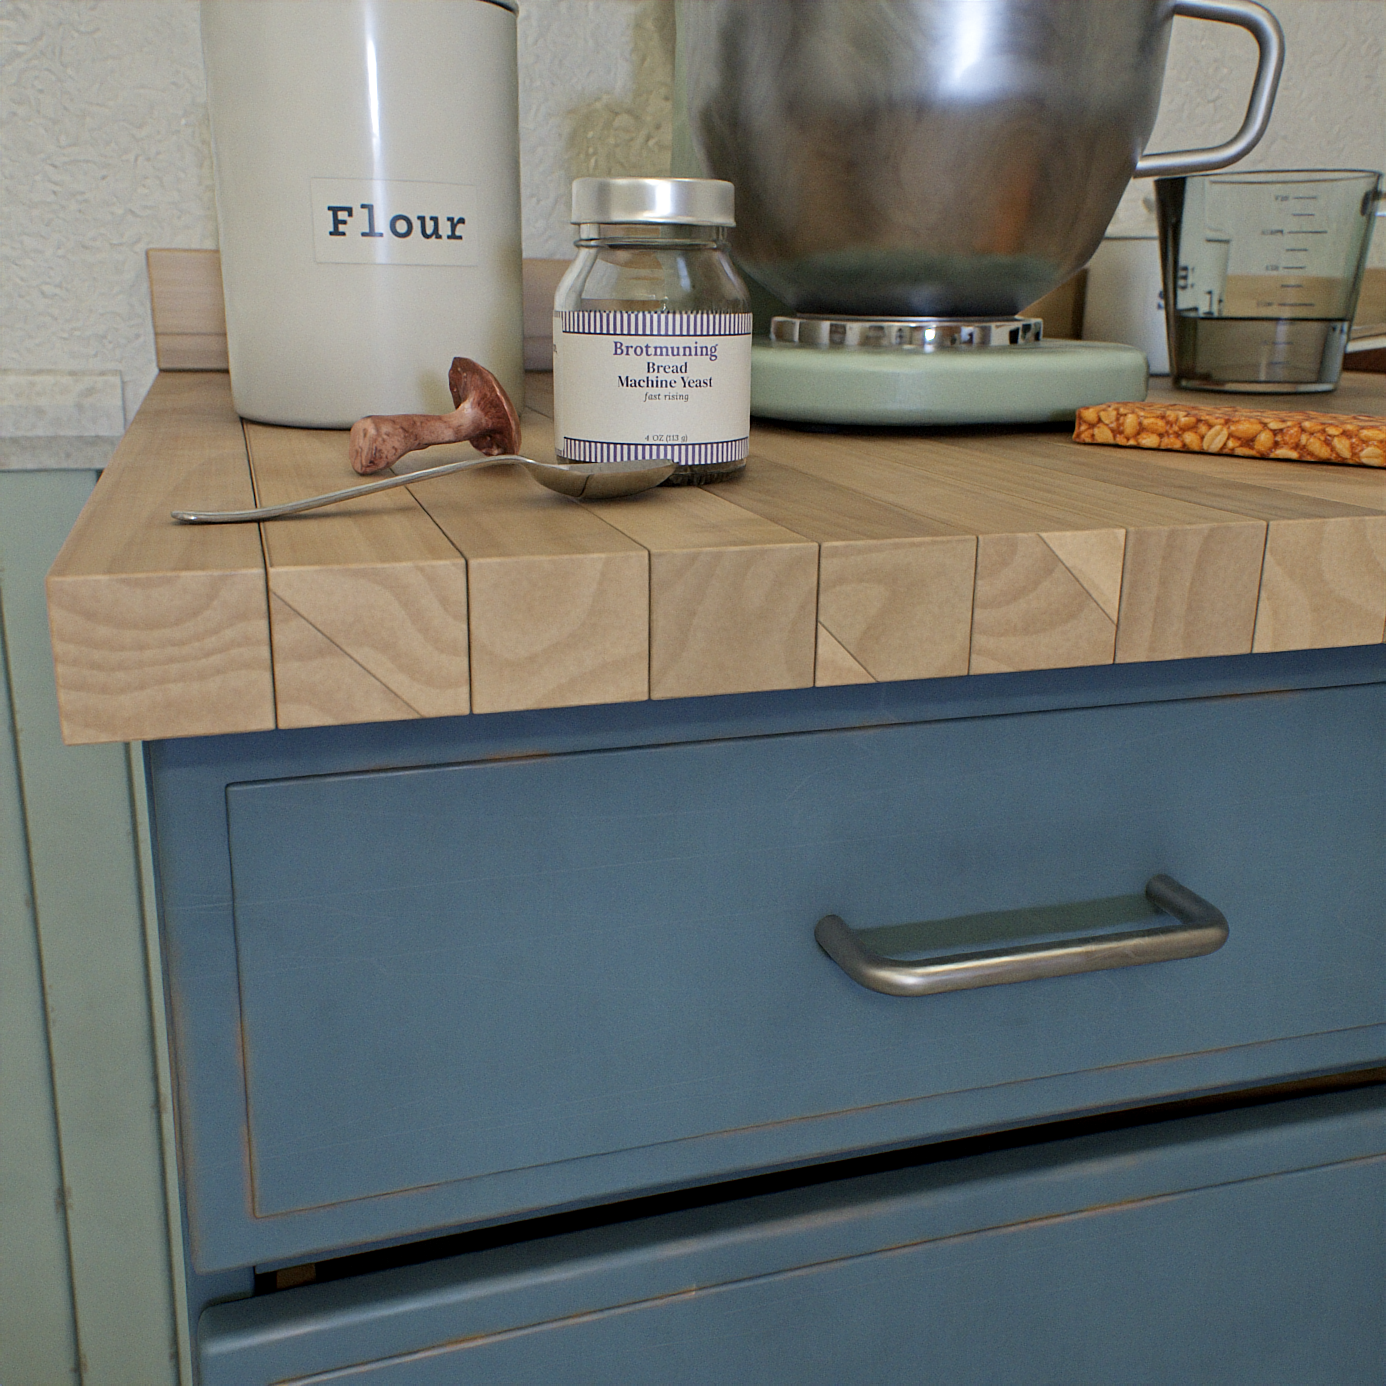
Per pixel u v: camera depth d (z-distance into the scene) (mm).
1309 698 441
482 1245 760
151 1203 1011
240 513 362
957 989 383
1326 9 1050
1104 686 419
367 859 361
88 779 922
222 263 583
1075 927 437
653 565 338
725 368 432
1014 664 376
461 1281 408
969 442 565
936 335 599
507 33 571
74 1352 1023
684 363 423
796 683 358
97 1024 966
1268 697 437
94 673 305
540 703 338
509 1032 387
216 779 346
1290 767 446
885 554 356
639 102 918
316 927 362
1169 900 431
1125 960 397
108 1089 980
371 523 366
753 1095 417
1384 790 460
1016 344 616
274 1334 391
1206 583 388
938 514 393
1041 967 389
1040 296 628
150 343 867
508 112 578
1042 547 369
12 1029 949
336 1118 377
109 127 832
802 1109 423
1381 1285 519
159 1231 1018
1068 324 1027
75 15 813
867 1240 445
